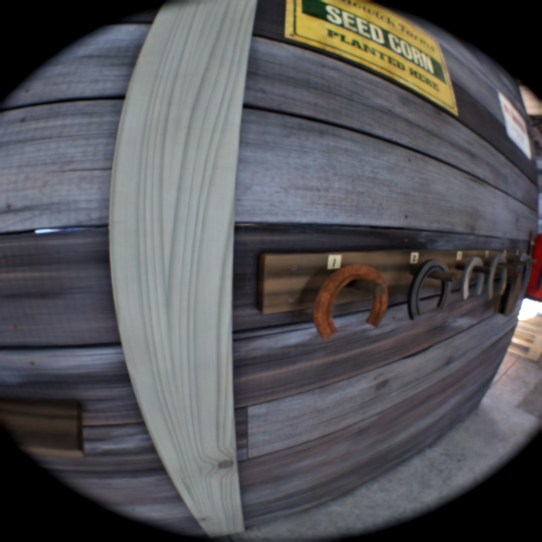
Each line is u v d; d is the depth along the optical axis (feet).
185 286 1.101
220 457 1.409
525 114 2.972
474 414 4.234
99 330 1.036
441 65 1.608
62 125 0.770
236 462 1.483
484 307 2.701
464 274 1.765
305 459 1.914
